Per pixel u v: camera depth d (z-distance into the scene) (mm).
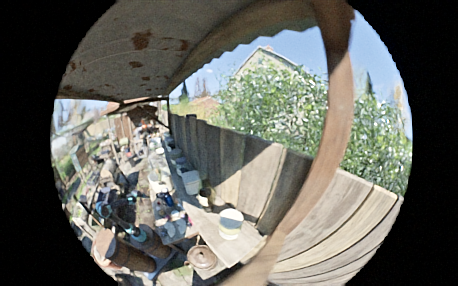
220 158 470
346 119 78
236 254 229
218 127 416
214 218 392
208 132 485
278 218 257
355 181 90
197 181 512
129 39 72
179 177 649
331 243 96
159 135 3747
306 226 177
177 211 959
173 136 1419
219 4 63
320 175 119
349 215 84
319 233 140
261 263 65
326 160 110
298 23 75
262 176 286
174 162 725
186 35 147
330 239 105
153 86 586
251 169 316
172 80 467
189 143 770
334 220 114
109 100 412
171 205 1008
